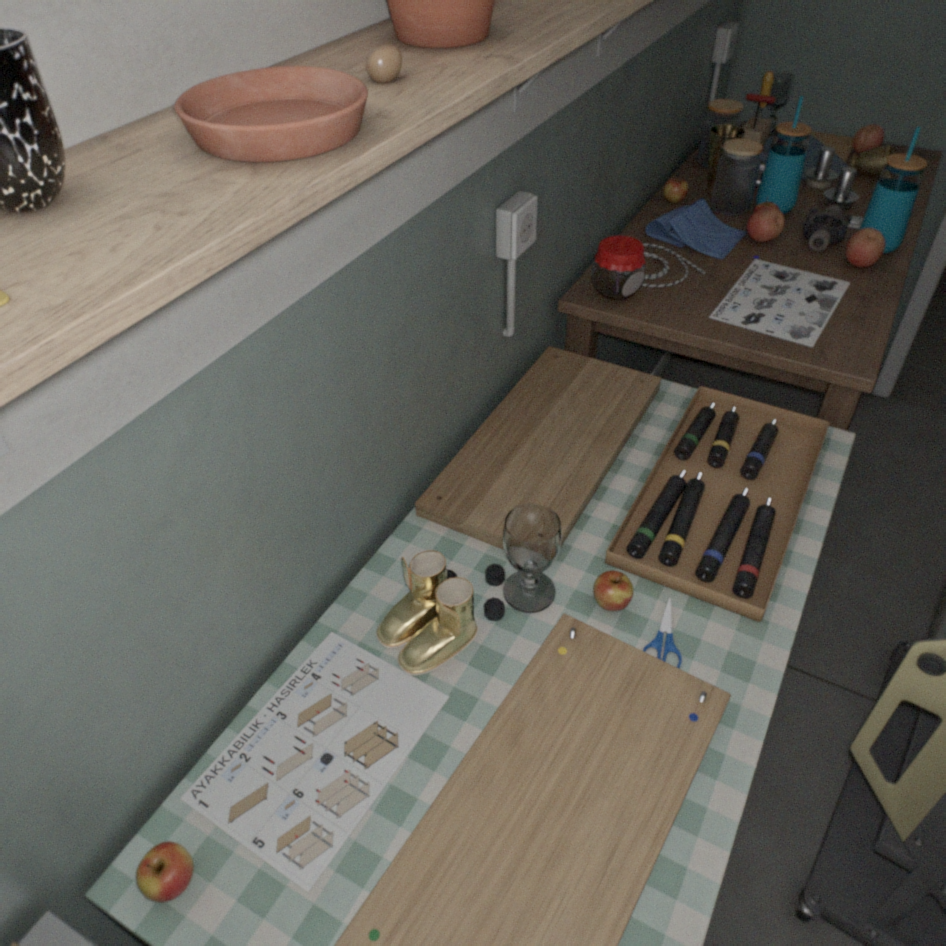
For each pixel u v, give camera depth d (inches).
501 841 35.19
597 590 45.78
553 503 51.91
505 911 33.05
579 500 52.08
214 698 40.79
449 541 51.14
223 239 19.45
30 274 18.12
